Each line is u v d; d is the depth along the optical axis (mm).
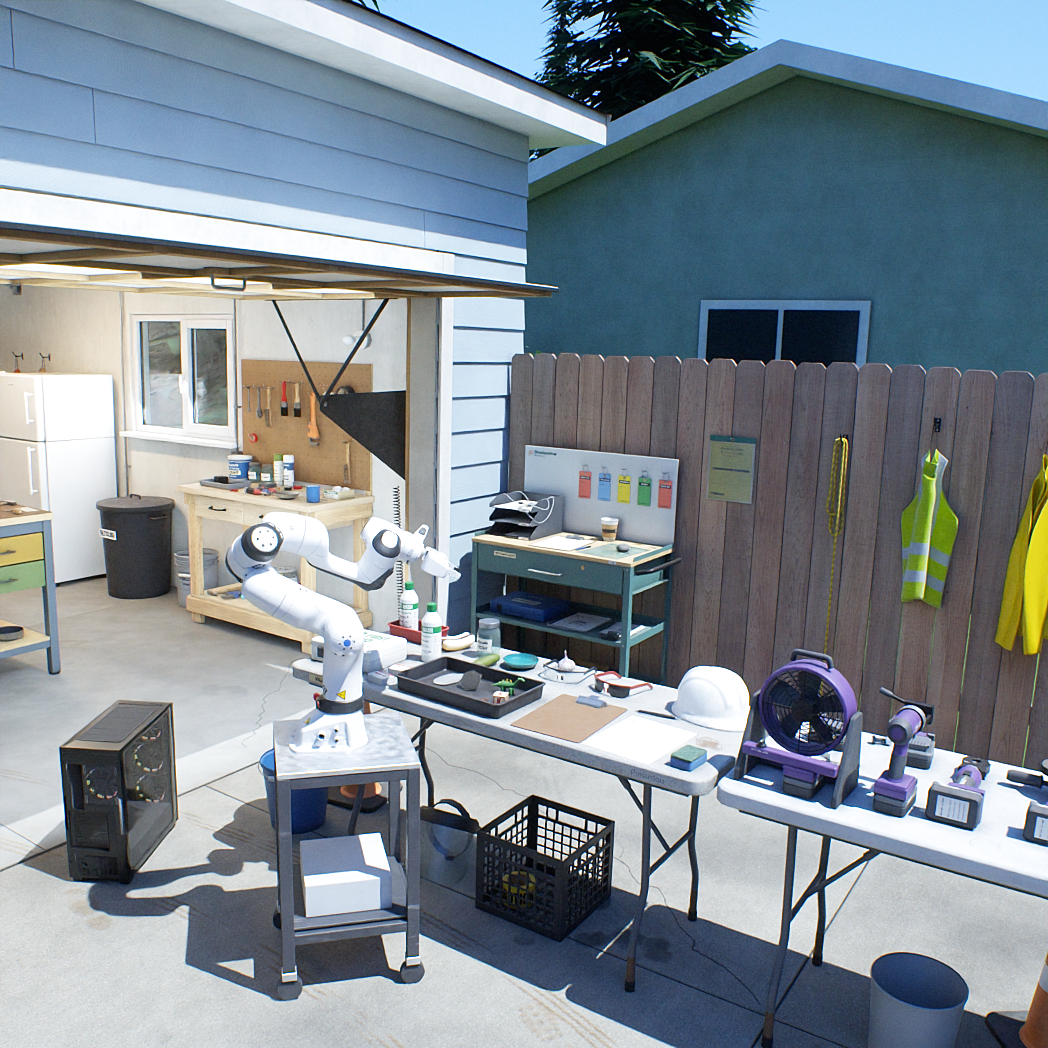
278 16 3293
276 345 6214
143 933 2932
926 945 2982
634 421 4878
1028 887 2024
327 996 2679
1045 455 3801
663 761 2560
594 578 4541
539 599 5083
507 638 5512
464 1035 2542
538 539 4907
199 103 3422
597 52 23974
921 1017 2289
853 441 4282
